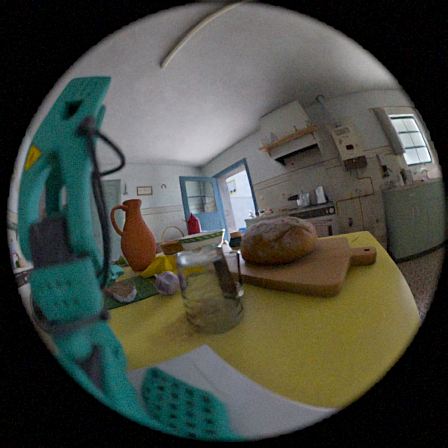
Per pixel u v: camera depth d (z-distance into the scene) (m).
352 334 0.055
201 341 0.112
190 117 1.595
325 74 0.667
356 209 1.336
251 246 0.273
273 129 1.593
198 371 0.058
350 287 0.123
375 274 0.110
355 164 1.100
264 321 0.131
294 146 1.357
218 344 0.106
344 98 0.942
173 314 0.172
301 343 0.079
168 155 2.503
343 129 1.075
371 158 1.003
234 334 0.119
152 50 0.343
